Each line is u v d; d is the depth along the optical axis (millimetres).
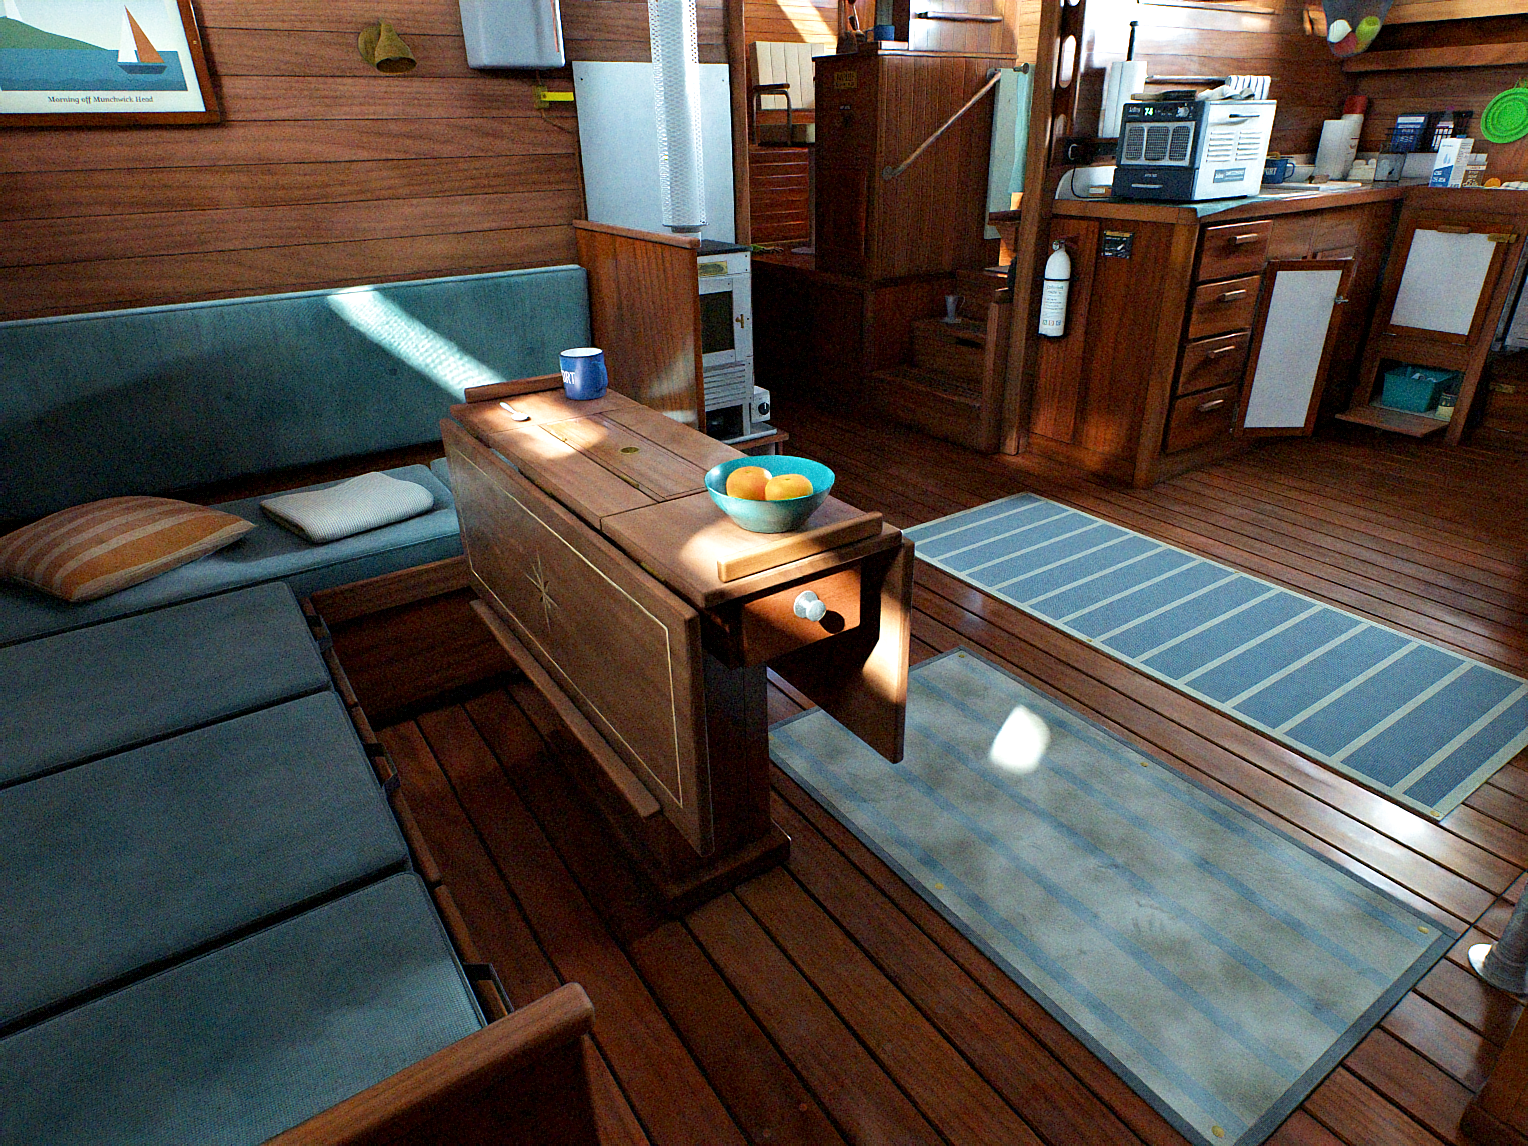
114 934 999
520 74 2294
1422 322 3649
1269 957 1463
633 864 1649
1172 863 1650
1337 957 1461
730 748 1532
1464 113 3820
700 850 1202
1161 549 2847
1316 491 3270
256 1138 795
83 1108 820
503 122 2311
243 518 2066
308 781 1226
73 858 1103
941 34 3744
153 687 1446
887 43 3614
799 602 1148
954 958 1479
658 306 2216
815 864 1669
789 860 1679
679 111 2373
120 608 1684
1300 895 1578
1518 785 1831
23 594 1736
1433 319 3615
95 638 1584
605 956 1492
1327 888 1591
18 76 1781
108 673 1485
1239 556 2800
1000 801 1808
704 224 2497
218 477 2191
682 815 1222
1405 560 2763
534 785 1883
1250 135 2996
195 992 927
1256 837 1706
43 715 1375
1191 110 2843
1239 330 3314
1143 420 3235
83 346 1922
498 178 2352
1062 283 3267
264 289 2147
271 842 1125
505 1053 616
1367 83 4082
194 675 1476
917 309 4171
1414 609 2483
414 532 1975
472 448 1622
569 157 2434
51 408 1942
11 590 1753
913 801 1813
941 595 2607
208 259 2065
